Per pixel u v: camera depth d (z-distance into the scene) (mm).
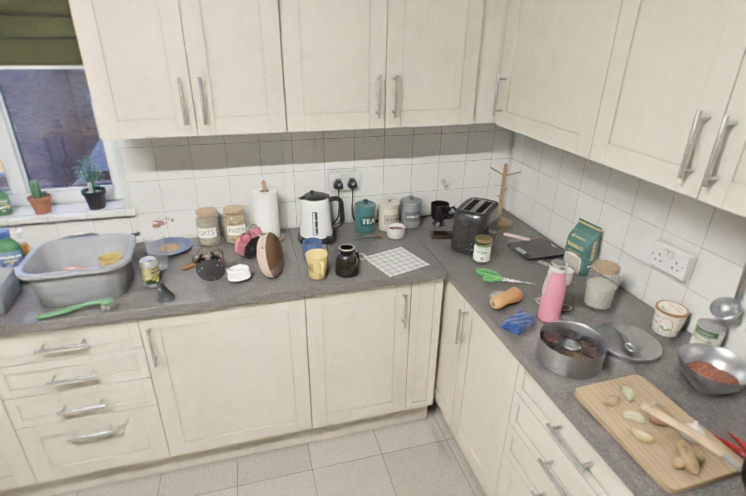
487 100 2021
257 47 1683
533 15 1708
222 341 1835
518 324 1559
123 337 1716
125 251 1887
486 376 1770
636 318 1642
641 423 1178
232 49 1664
